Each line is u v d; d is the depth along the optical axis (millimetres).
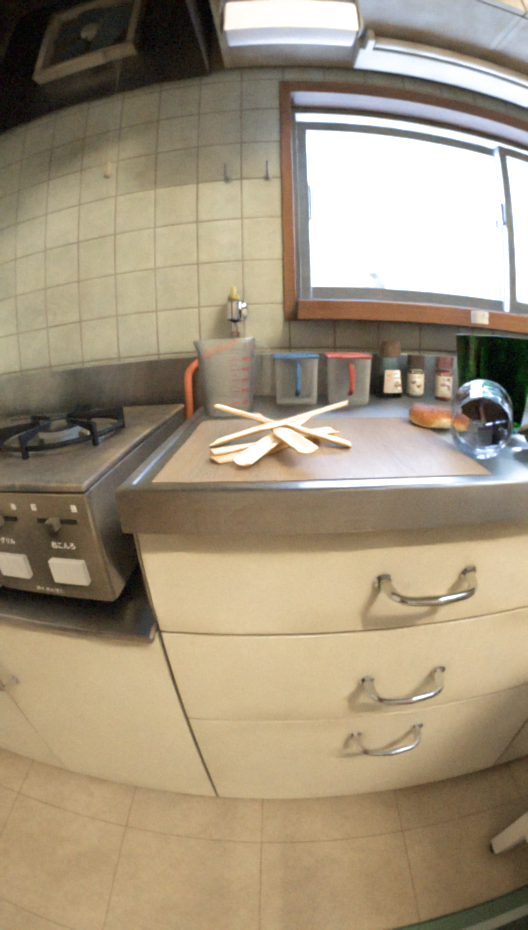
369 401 782
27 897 281
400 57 507
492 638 443
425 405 574
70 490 380
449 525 350
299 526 348
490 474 365
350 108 720
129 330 860
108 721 508
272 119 685
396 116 732
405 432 527
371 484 341
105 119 659
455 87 627
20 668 472
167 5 498
